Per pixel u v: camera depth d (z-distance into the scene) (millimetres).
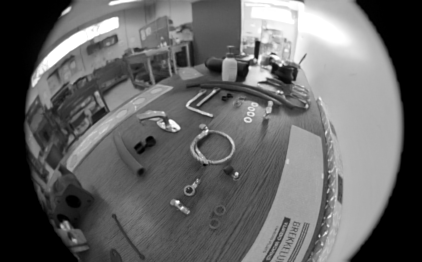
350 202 81
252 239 114
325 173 172
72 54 1133
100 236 72
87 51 1595
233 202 162
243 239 115
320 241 67
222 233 125
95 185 153
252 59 773
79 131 914
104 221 103
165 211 148
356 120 151
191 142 256
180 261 86
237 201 163
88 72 2091
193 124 298
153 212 144
